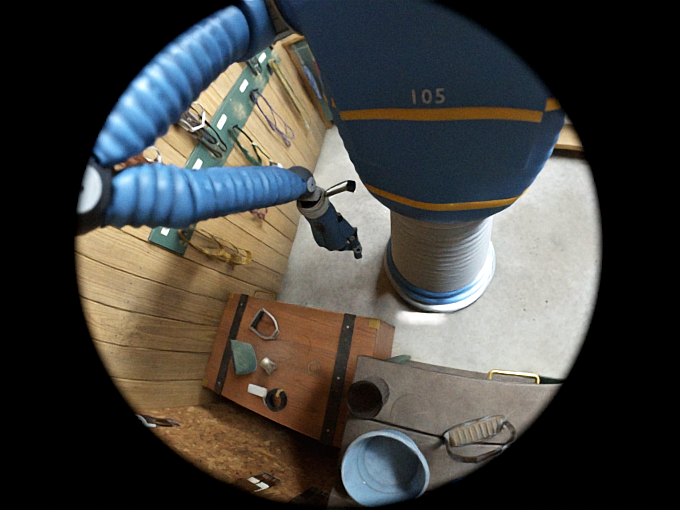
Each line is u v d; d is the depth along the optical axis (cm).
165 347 91.7
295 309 101.4
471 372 90.9
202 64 25.6
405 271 107.3
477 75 27.7
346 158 196.8
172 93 23.5
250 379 95.6
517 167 38.9
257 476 61.8
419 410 42.5
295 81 168.9
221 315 120.4
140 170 23.9
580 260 105.9
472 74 27.8
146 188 24.0
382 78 33.5
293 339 96.1
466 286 103.4
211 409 105.4
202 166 103.5
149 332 85.4
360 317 89.9
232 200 35.5
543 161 37.8
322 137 214.5
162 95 22.6
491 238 129.6
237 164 125.5
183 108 27.3
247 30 29.1
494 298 117.2
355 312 141.7
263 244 148.9
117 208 22.0
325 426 77.7
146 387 81.9
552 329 100.5
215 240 111.6
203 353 109.8
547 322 102.8
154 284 87.8
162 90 22.2
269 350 98.0
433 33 24.8
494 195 46.5
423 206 54.2
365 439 40.2
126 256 77.4
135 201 23.4
